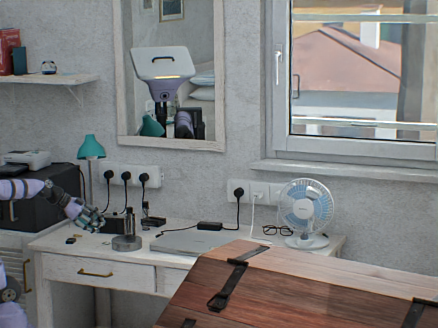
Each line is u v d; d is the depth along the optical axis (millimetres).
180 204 3849
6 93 4020
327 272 2293
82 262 3446
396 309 2087
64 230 3700
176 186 3838
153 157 3852
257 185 3649
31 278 3669
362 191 3519
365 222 3541
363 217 3540
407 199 3456
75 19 3860
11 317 3201
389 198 3483
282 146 3646
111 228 3629
